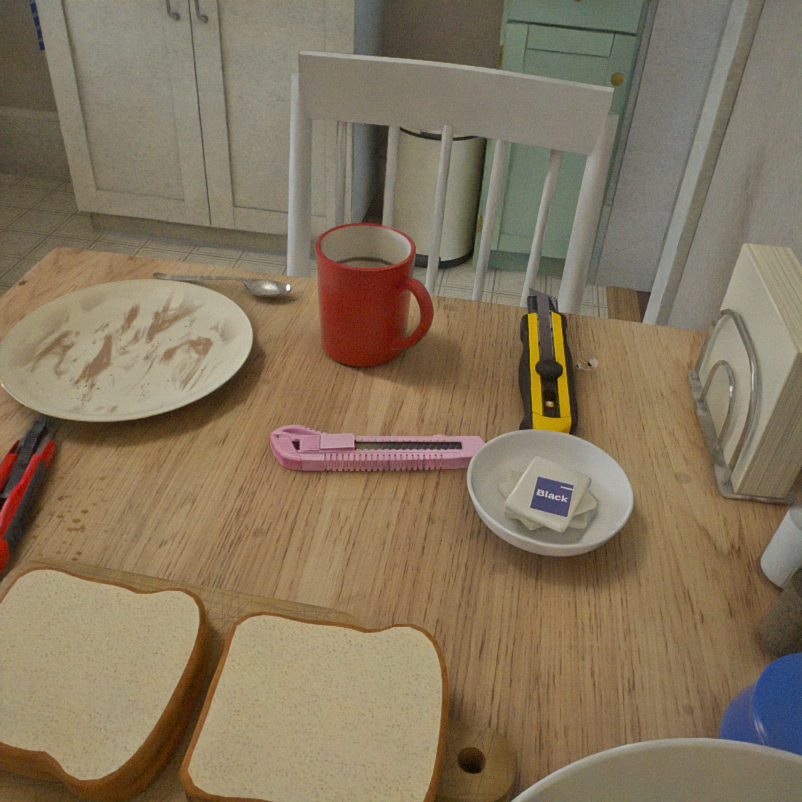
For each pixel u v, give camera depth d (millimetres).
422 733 361
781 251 584
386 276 599
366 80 932
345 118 963
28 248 2290
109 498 524
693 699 430
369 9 1976
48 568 422
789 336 492
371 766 347
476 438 575
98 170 2192
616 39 1845
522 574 493
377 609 467
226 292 736
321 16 1845
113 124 2100
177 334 668
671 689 434
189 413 597
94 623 397
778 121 861
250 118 2028
